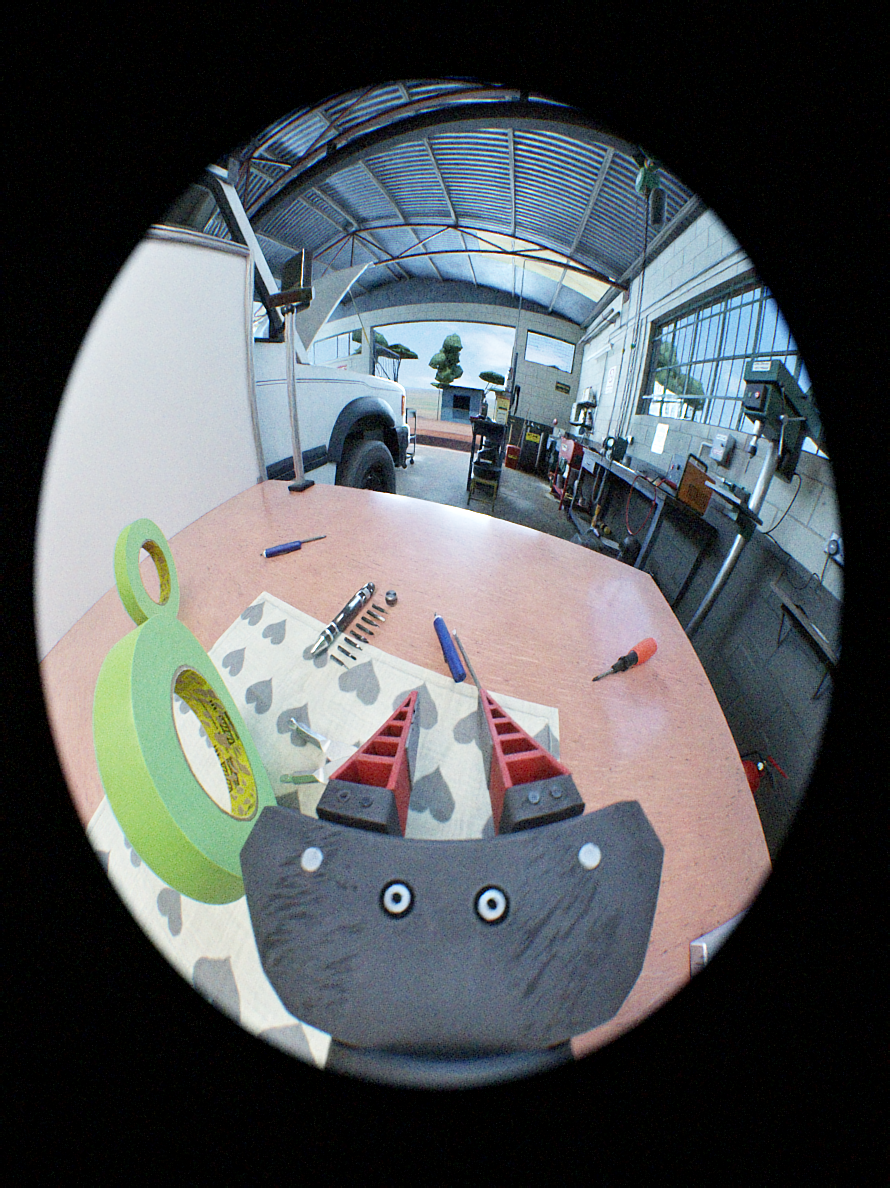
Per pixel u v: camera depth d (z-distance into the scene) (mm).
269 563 299
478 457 2921
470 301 3792
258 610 228
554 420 4392
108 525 153
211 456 410
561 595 309
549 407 4484
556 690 198
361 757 77
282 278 377
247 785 88
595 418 2996
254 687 162
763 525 400
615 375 2222
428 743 158
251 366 421
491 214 1400
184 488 350
